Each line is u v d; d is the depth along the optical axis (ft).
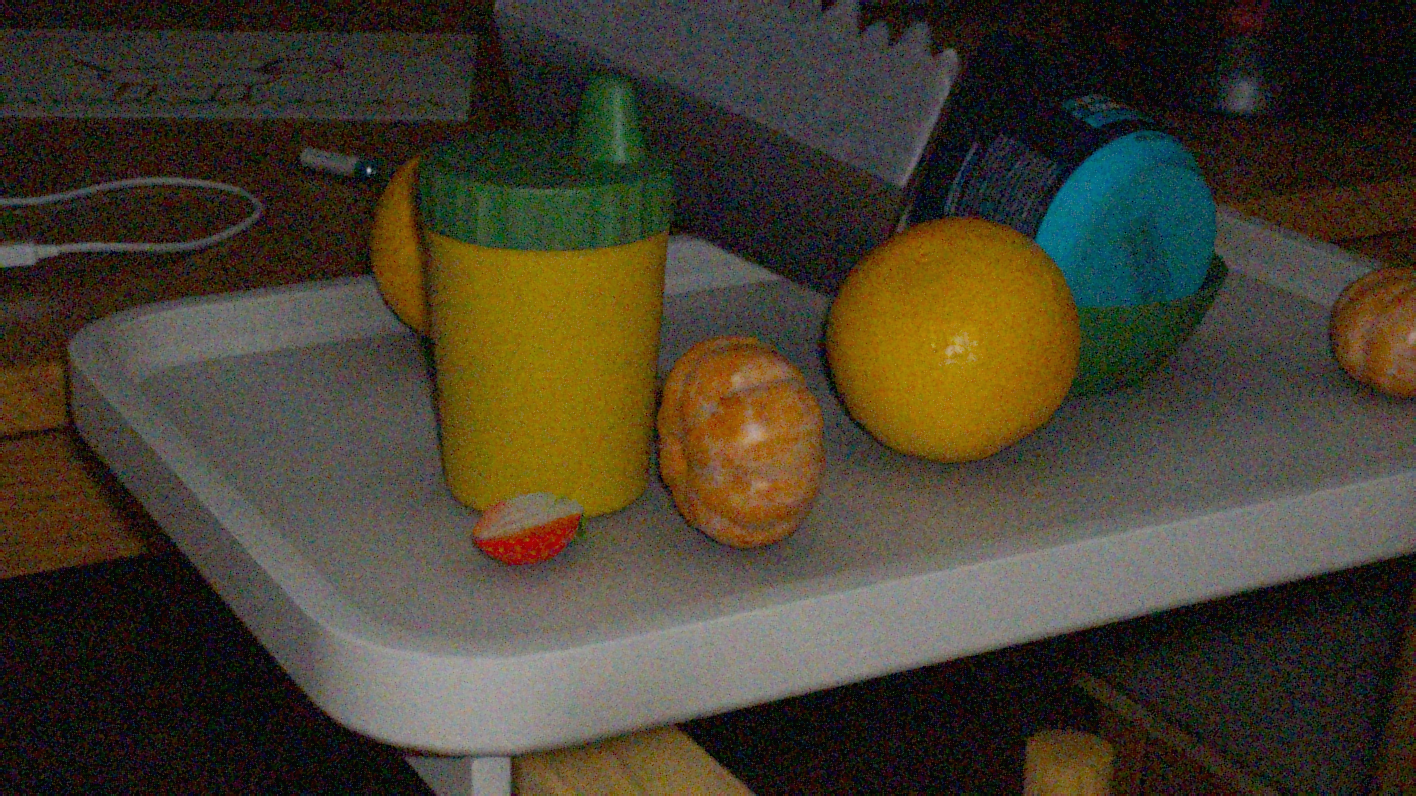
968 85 2.733
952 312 2.457
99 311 3.134
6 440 3.180
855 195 2.448
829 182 2.444
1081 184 2.659
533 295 2.302
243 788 7.088
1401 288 2.782
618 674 2.033
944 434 2.489
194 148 3.940
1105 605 2.278
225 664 7.845
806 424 2.271
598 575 2.290
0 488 3.196
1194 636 4.586
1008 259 2.492
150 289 3.227
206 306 2.846
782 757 7.340
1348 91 4.323
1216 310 3.111
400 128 4.098
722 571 2.305
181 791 7.064
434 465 2.544
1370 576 4.869
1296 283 3.203
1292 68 4.293
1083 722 7.599
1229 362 2.918
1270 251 3.246
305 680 2.091
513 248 2.283
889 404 2.490
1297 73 4.296
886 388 2.483
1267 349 2.967
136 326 2.792
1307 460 2.616
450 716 2.001
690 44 2.361
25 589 8.351
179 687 7.685
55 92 4.271
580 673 2.015
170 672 7.782
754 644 2.093
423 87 4.373
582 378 2.342
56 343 3.011
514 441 2.363
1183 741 4.406
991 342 2.452
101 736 7.368
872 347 2.485
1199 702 4.363
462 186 2.285
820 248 2.742
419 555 2.324
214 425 2.640
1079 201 2.658
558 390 2.341
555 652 2.001
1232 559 2.340
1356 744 4.192
